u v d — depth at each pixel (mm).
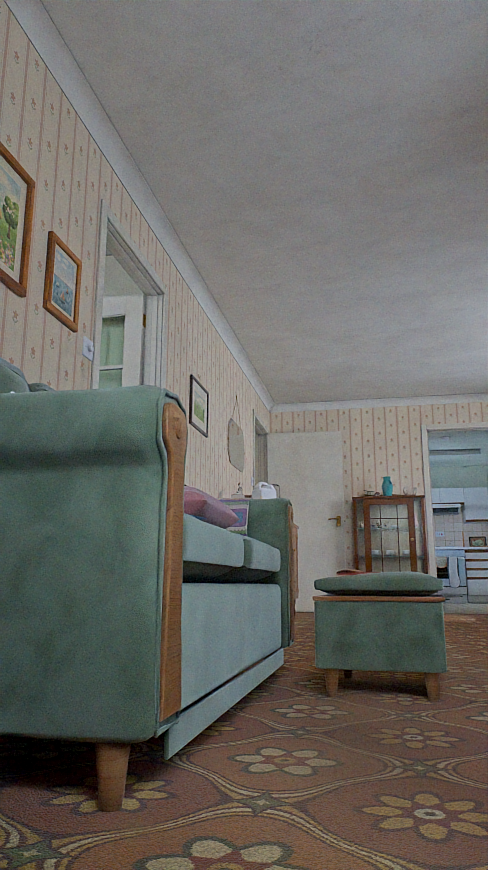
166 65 2663
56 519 961
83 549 941
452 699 1748
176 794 955
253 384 6729
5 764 1111
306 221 3806
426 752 1196
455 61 2640
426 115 2944
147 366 3814
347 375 6612
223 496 5227
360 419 7496
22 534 967
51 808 894
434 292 4729
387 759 1148
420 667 1717
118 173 3257
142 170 3340
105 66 2669
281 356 6064
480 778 1037
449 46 2566
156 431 940
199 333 4706
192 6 2391
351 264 4317
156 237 3827
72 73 2689
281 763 1121
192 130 3044
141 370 3791
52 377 2505
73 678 902
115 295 4134
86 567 933
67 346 2640
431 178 3401
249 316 5159
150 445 940
